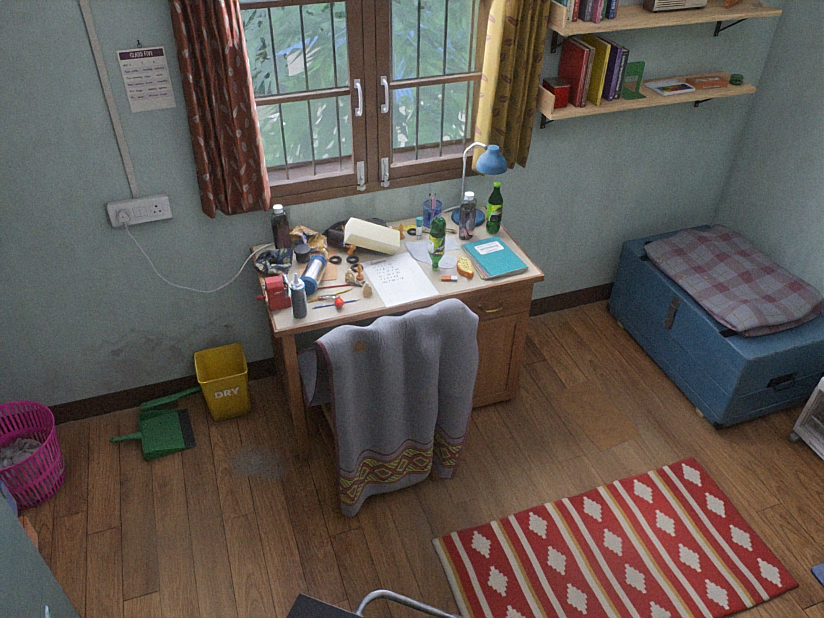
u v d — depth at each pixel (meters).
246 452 2.837
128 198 2.432
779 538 2.540
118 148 2.313
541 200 3.100
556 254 3.344
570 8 2.406
